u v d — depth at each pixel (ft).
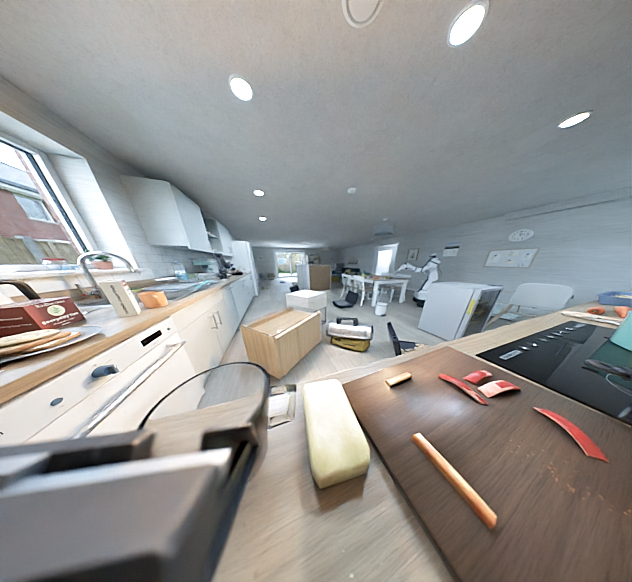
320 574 0.316
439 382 0.772
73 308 1.689
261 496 0.421
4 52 1.932
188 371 2.431
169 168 4.305
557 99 2.512
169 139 3.297
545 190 5.700
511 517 0.363
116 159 3.805
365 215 8.644
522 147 3.560
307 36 1.804
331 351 4.776
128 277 3.685
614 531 0.344
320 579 0.311
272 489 0.434
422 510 0.374
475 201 6.708
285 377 3.697
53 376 1.037
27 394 0.898
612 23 1.713
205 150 3.623
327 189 5.567
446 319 5.289
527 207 7.464
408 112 2.721
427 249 13.157
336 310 8.884
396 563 0.327
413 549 0.343
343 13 1.639
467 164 4.172
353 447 0.472
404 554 0.337
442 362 0.927
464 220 9.740
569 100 2.528
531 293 5.120
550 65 2.077
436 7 1.602
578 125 2.992
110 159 3.648
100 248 3.639
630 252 5.786
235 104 2.575
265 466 0.484
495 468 0.449
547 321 1.658
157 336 1.890
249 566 0.324
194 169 4.355
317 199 6.442
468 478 0.429
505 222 8.691
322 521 0.380
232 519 0.217
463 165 4.214
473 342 1.228
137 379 1.429
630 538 0.335
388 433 0.542
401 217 9.049
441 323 5.465
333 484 0.438
